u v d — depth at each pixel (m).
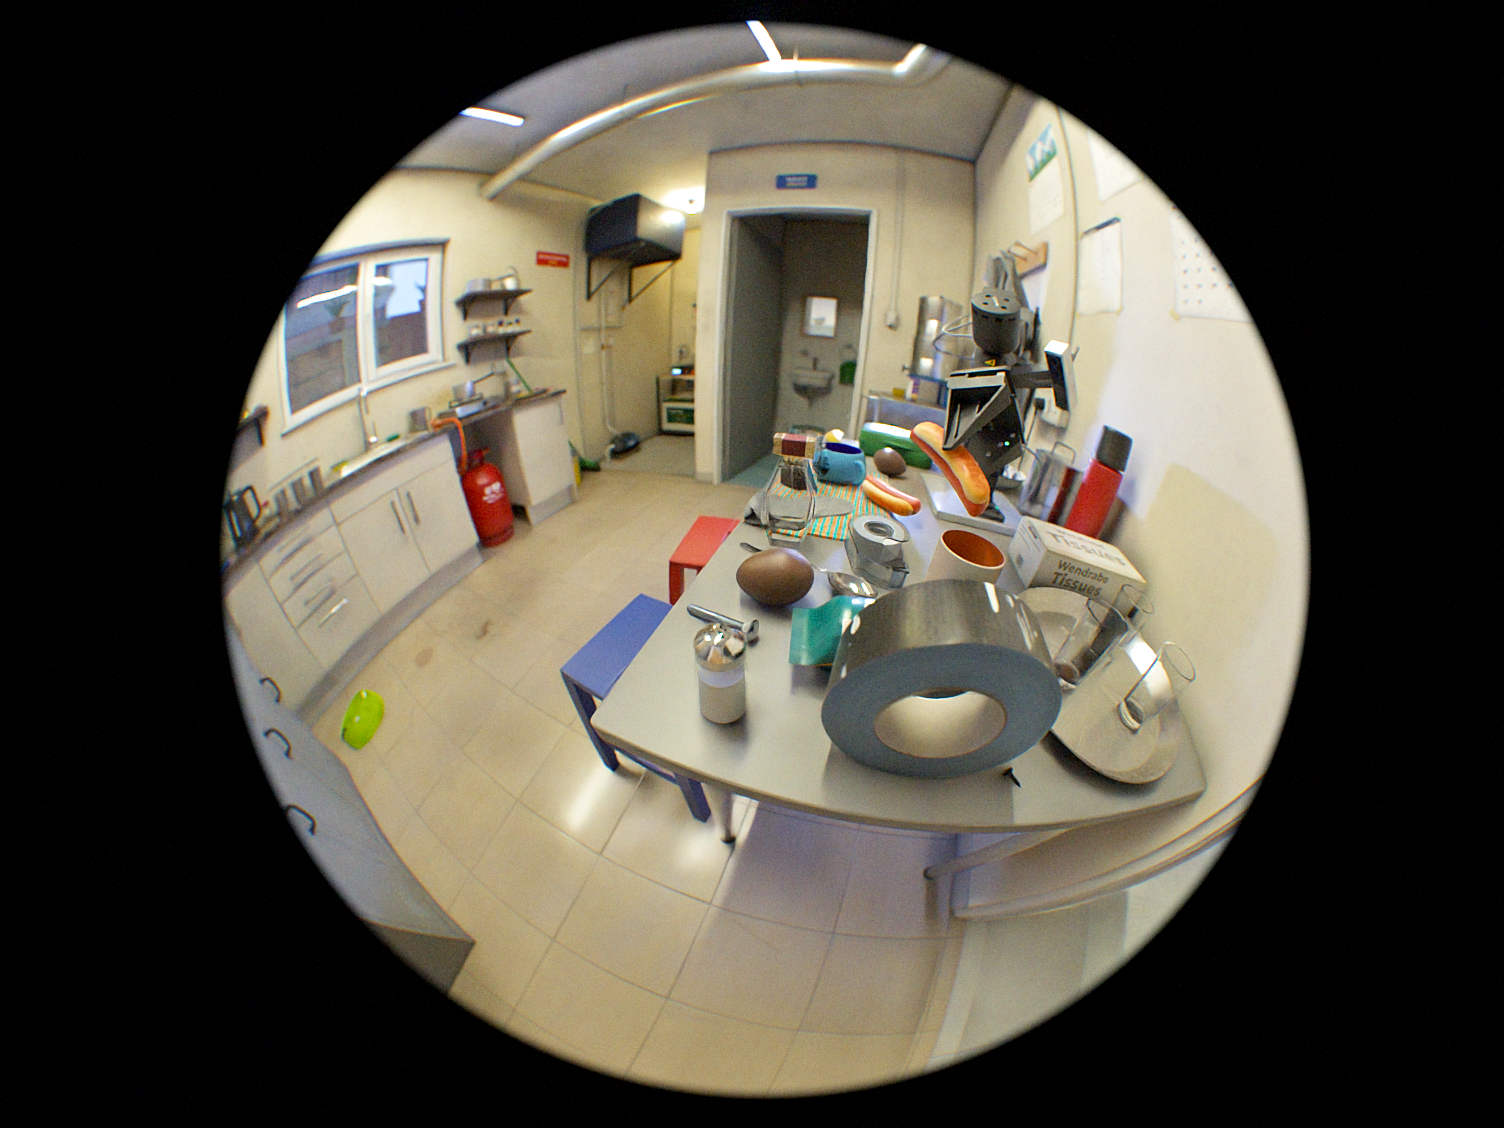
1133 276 0.223
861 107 0.555
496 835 0.535
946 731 0.195
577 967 0.295
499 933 0.293
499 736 0.799
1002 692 0.138
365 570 0.798
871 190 1.119
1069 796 0.161
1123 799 0.136
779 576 0.321
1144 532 0.340
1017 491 0.782
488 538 1.636
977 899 0.403
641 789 0.769
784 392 3.481
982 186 0.794
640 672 0.274
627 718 0.235
